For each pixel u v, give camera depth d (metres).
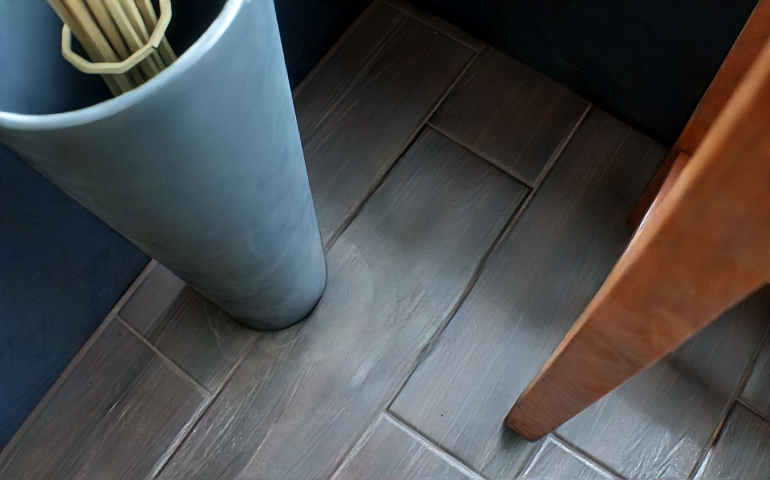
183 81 0.329
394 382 0.777
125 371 0.795
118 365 0.798
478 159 0.877
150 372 0.794
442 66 0.933
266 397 0.777
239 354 0.797
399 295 0.815
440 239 0.839
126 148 0.349
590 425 0.746
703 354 0.767
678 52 0.722
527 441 0.743
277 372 0.787
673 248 0.240
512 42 0.903
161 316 0.819
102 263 0.758
